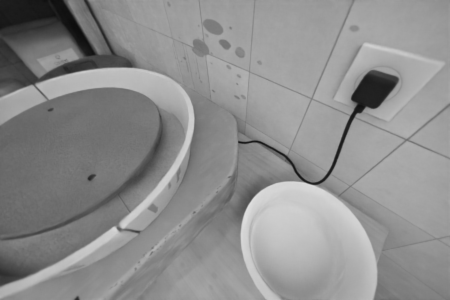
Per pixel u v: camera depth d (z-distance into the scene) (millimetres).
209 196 274
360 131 287
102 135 261
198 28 411
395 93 220
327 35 242
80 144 251
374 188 331
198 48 452
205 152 327
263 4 278
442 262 322
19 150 247
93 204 195
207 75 495
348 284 244
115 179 213
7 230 179
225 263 314
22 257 224
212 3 343
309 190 305
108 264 220
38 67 963
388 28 198
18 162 233
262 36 310
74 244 231
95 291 203
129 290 235
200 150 330
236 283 296
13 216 188
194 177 295
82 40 1218
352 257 261
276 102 376
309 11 241
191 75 556
